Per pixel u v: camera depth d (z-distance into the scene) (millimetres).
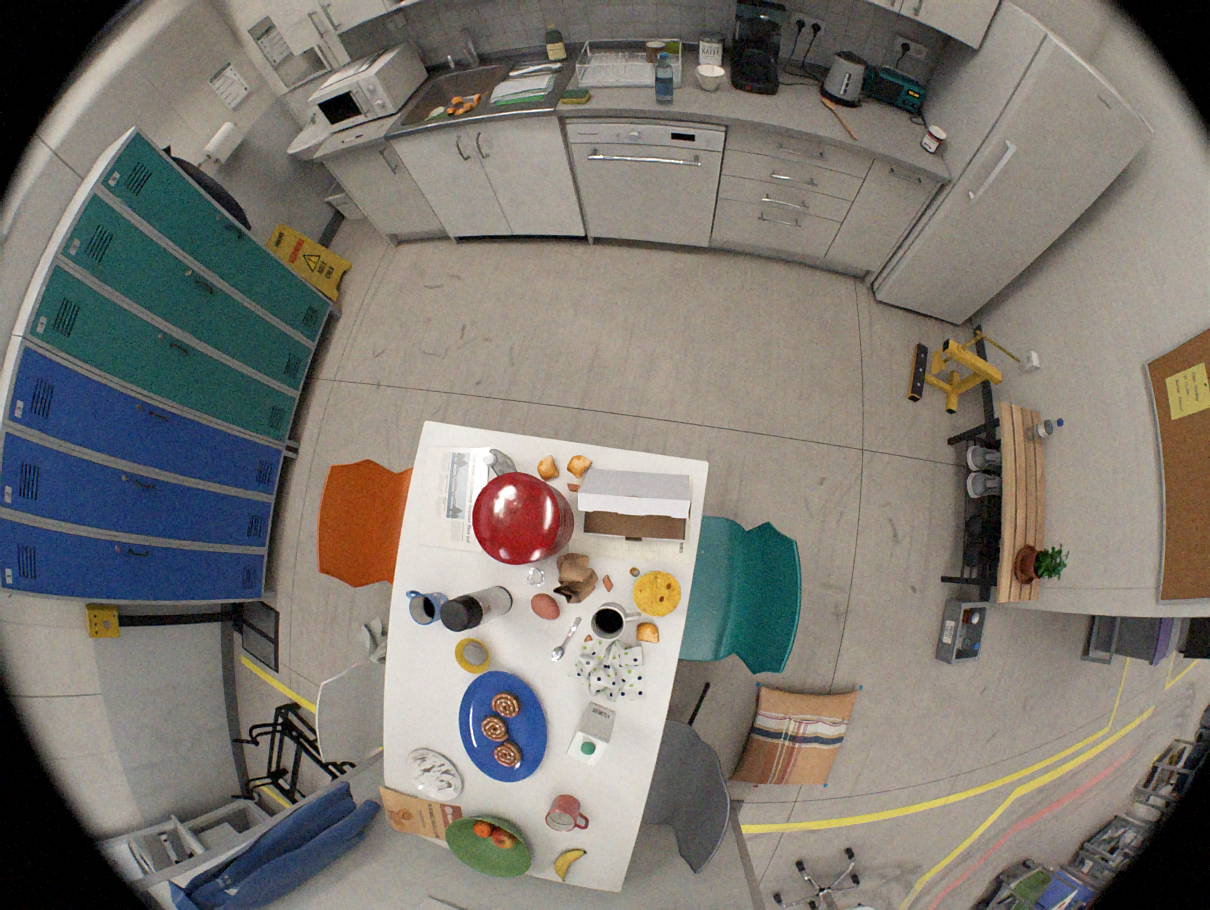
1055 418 1152
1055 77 350
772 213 1606
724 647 1162
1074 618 1345
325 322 2144
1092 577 794
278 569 1802
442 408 1929
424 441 1117
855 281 1934
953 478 1657
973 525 1408
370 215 1882
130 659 838
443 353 2000
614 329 1952
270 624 1719
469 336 2009
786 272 1967
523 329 1991
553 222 1895
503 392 1921
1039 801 990
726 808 774
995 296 1585
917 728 1379
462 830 794
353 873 563
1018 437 1238
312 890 404
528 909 658
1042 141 597
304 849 499
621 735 898
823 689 1501
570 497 1051
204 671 1393
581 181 1587
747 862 964
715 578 1243
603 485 915
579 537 1026
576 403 1881
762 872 1248
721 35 1085
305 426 1986
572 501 1048
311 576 1781
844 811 1306
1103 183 533
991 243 1163
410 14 1029
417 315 2073
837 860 1209
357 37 1082
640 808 837
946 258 1375
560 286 2033
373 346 2057
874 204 1359
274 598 1764
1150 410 582
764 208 1588
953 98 865
